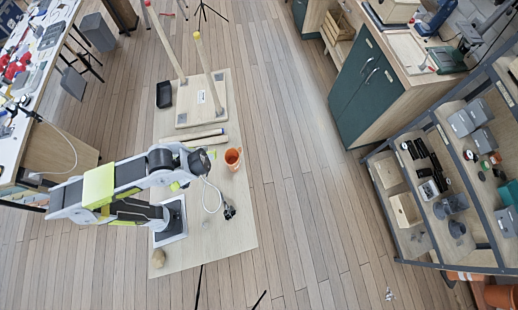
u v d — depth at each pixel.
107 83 1.955
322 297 1.245
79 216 0.312
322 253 1.359
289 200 1.510
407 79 0.866
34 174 0.868
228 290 1.250
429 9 1.088
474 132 0.814
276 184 1.559
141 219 0.491
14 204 1.116
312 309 1.216
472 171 0.752
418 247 1.259
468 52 0.901
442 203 1.041
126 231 1.370
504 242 0.621
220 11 2.505
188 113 0.908
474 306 1.184
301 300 1.237
